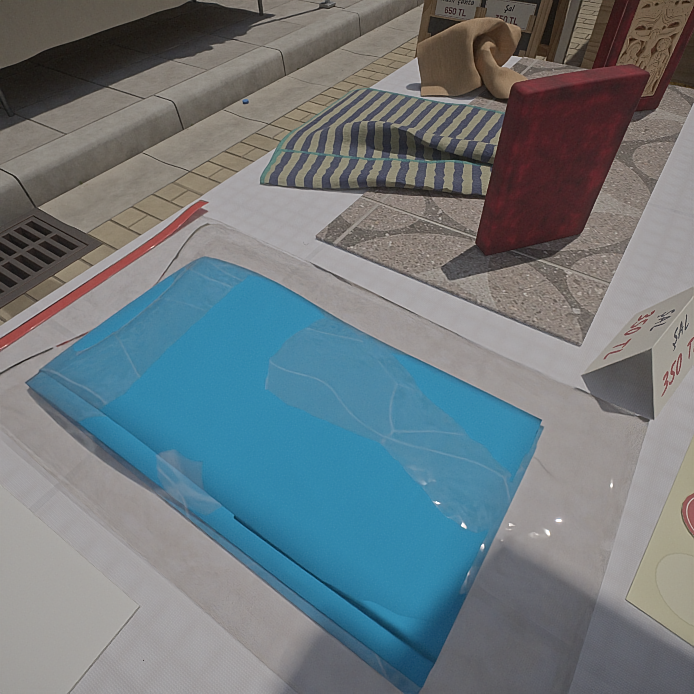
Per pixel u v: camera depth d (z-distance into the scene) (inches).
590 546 8.96
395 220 15.76
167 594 8.56
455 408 10.58
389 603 8.21
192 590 8.61
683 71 75.62
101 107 81.30
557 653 7.87
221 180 74.00
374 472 9.54
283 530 9.03
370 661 7.78
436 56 21.91
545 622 8.17
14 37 72.64
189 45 101.21
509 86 21.44
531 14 71.08
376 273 14.19
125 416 10.20
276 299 12.42
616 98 11.69
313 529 8.97
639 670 7.69
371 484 9.38
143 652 7.98
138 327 11.88
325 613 8.20
